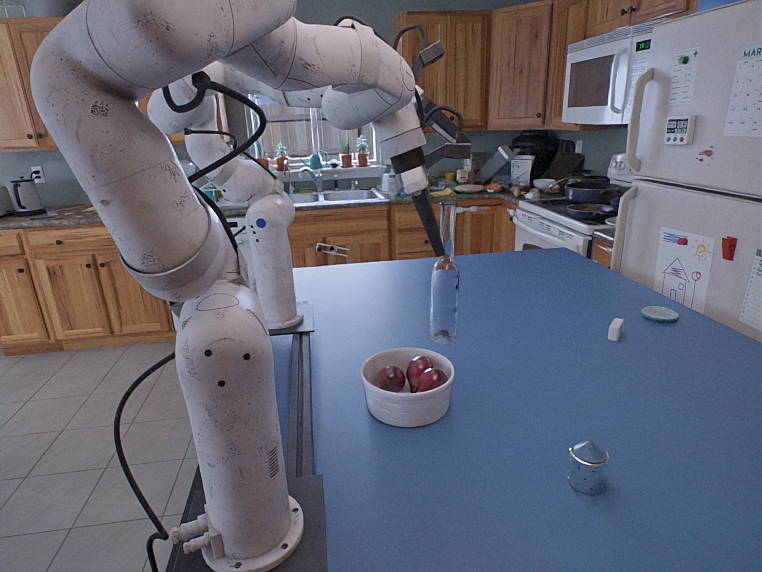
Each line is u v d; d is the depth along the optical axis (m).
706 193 1.356
